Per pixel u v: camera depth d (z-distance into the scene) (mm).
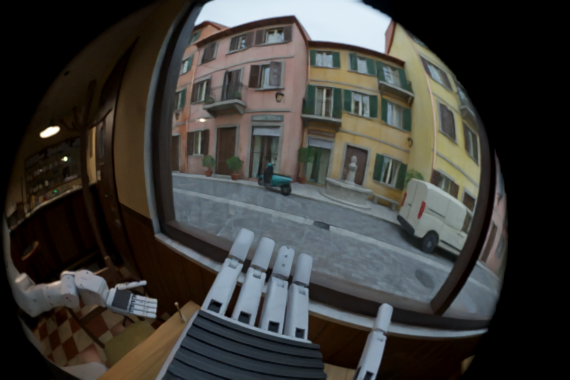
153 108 403
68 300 193
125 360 259
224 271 112
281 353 63
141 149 465
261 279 118
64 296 179
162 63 296
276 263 134
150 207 577
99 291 281
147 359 299
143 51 252
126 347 467
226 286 103
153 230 621
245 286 109
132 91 383
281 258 134
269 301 105
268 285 124
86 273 284
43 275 556
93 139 1011
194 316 73
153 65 279
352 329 326
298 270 133
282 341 70
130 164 549
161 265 720
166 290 855
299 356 63
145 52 253
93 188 1284
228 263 119
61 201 843
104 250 606
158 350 342
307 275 131
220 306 96
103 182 972
